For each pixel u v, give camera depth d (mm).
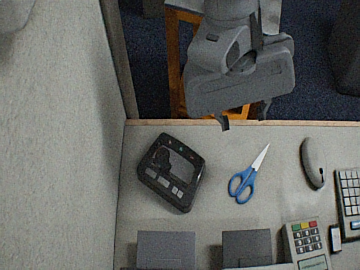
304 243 528
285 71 465
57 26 311
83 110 415
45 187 288
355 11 1322
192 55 407
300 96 1618
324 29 1856
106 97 544
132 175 649
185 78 477
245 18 385
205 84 474
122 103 688
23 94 241
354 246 551
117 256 575
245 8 379
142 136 688
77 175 389
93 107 464
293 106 1590
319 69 1701
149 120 705
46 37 284
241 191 618
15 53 223
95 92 473
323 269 489
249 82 474
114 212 601
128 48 1798
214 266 561
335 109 1576
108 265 535
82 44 402
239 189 621
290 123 690
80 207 397
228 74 458
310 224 549
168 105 1614
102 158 518
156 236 551
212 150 668
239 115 1317
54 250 301
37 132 272
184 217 606
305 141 647
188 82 461
